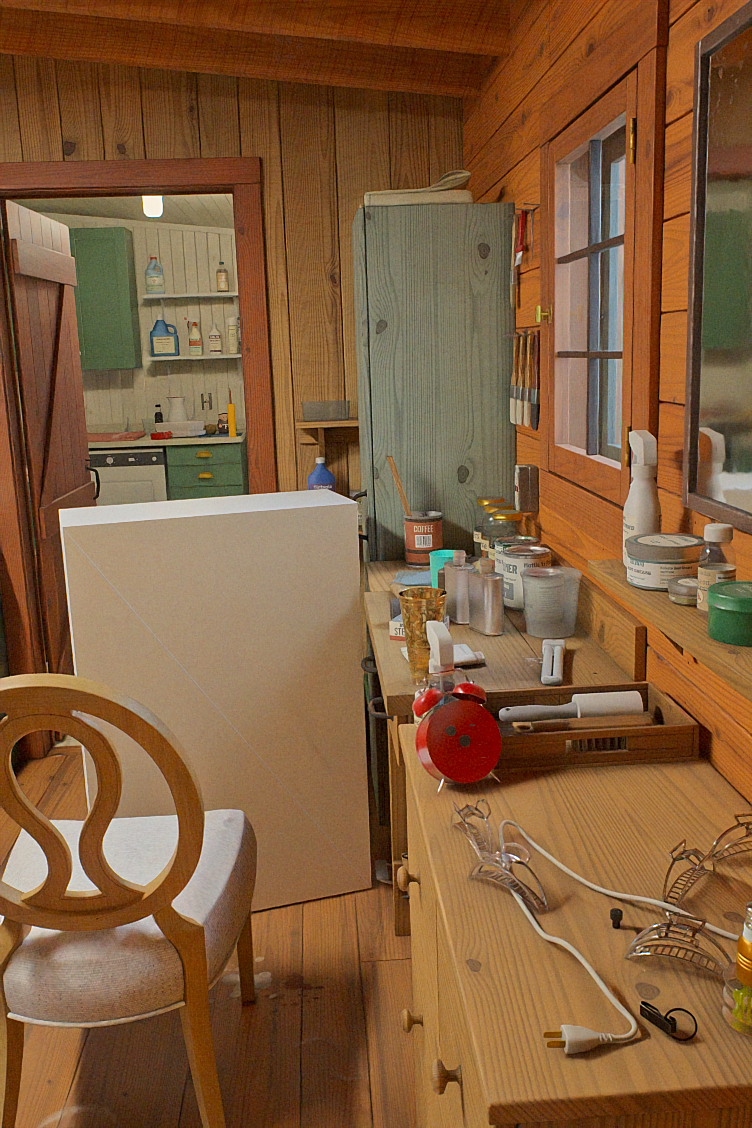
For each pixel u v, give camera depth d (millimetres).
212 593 2524
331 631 2641
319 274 3560
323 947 2558
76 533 2395
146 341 7143
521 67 2535
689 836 1257
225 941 1938
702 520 1476
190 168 3446
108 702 1528
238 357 7011
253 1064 2146
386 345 2735
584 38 1969
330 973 2450
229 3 2594
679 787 1395
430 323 2731
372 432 2787
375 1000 2344
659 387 1632
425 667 1779
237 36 3039
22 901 1761
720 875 1163
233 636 2561
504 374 2770
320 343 3607
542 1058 876
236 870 2085
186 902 1903
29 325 3779
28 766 3760
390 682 1810
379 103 3460
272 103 3439
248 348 3577
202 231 7013
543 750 1459
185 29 3026
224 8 2595
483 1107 846
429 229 2682
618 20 1757
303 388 3635
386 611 2299
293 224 3521
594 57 1841
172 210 6280
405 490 2817
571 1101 830
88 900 1770
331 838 2750
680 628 1220
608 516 1888
